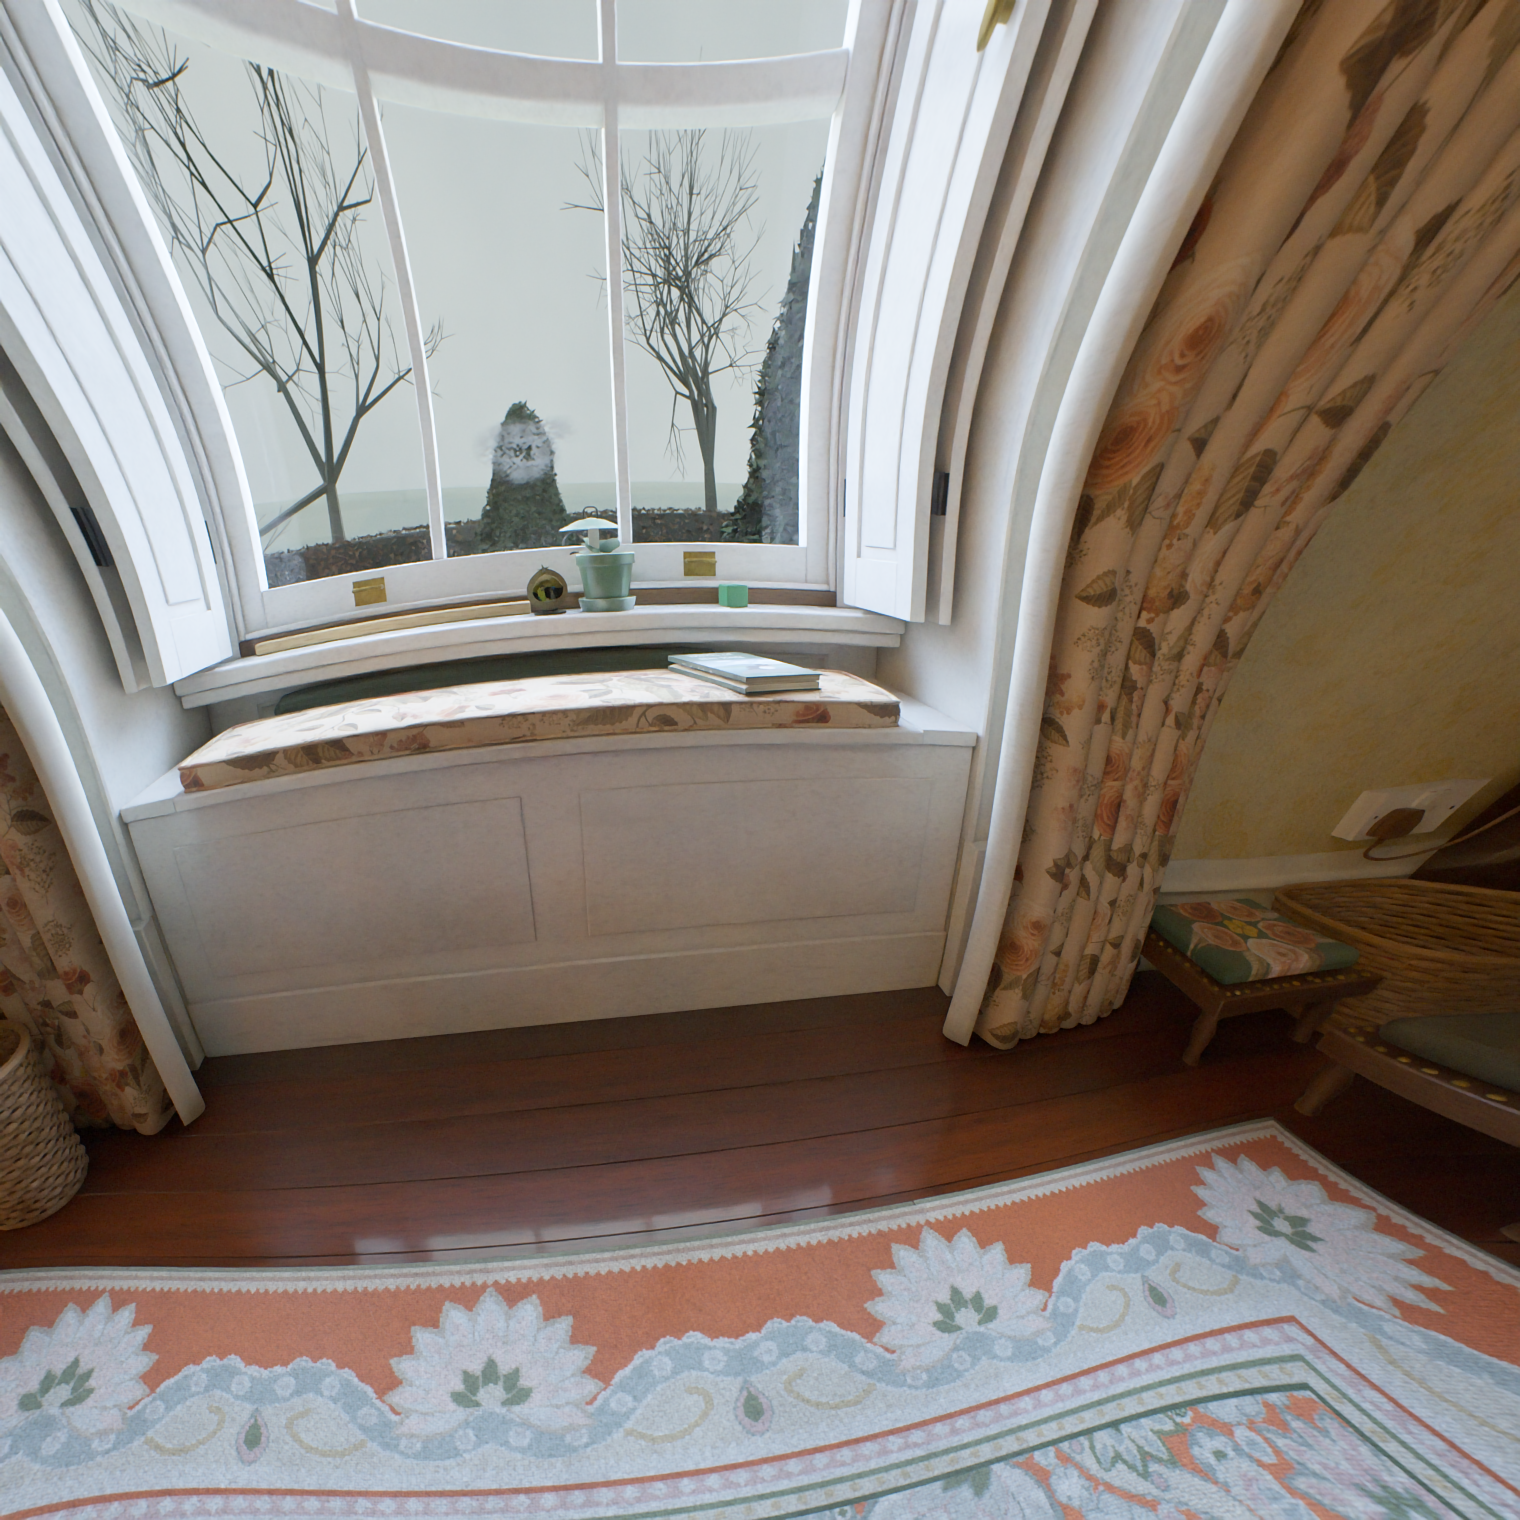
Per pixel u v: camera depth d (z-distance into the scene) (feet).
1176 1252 2.489
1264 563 2.432
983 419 2.673
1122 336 1.975
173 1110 3.424
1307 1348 2.130
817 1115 3.359
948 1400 2.148
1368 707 3.407
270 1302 2.557
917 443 2.720
